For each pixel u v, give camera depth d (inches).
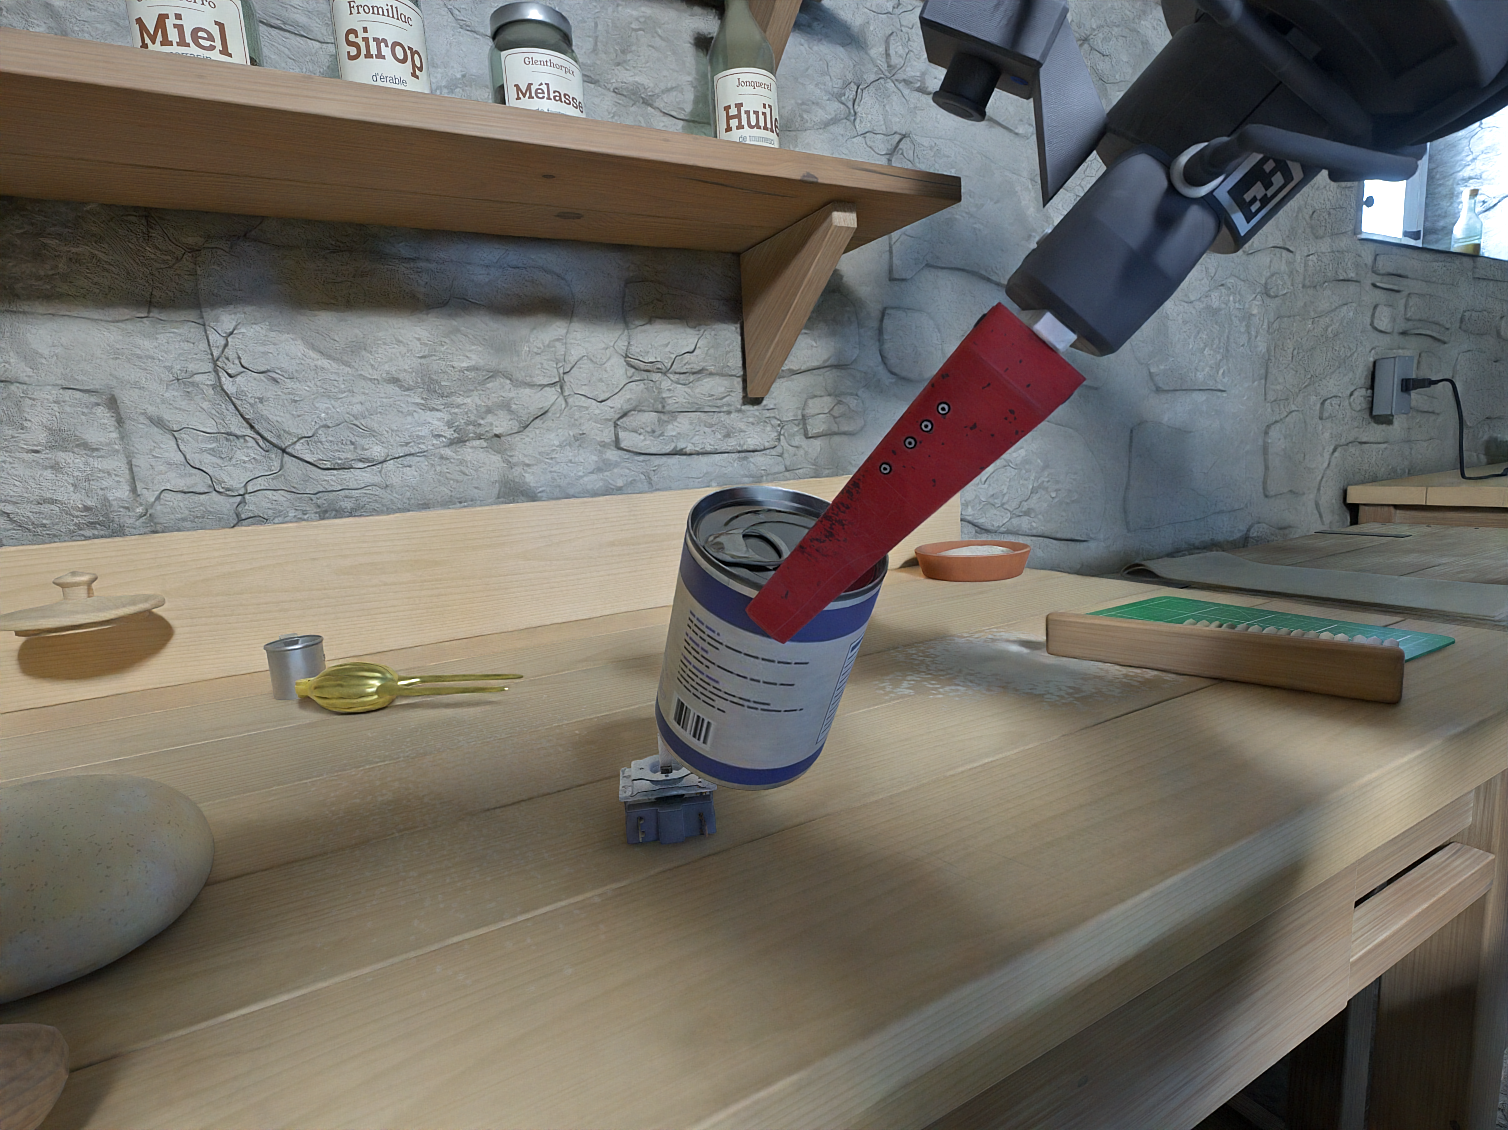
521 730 20.11
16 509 25.24
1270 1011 14.13
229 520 28.36
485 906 12.12
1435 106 6.10
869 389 41.87
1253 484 61.07
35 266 24.94
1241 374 58.42
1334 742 16.25
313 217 27.52
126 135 20.26
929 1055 9.48
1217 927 12.49
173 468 27.40
